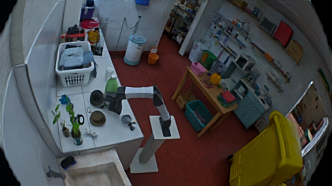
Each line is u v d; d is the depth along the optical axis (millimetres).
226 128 2865
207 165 2112
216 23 3873
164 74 3439
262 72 2975
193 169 1997
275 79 2553
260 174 1287
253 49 3085
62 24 1483
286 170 928
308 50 1728
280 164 936
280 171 979
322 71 1389
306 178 1211
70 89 1148
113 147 1006
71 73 1026
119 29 2907
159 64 3668
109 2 2332
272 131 1503
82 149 850
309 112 4495
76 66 1081
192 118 2651
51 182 414
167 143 2204
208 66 3972
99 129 1014
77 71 1047
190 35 4023
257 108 2741
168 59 3994
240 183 1552
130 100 2561
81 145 867
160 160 1959
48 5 481
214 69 3654
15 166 127
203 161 2149
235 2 2948
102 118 1030
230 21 3435
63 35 1339
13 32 183
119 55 3388
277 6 1854
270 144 1421
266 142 1524
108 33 2845
